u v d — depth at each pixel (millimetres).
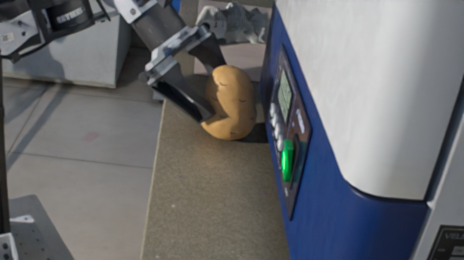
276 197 657
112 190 2104
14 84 2771
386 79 332
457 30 311
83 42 2679
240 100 716
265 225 606
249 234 589
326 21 464
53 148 2299
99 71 2748
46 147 2297
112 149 2363
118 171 2223
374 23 342
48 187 2055
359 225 374
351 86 378
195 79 927
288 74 614
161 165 683
